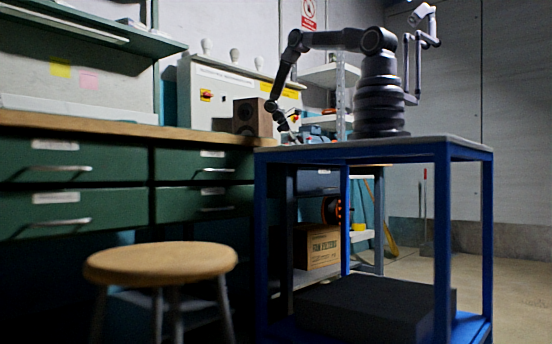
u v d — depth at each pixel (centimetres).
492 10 330.6
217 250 81.0
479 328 121.3
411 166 377.9
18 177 79.9
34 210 82.2
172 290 68.1
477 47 338.6
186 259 72.3
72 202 88.2
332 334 113.8
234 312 146.9
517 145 320.9
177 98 195.2
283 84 155.9
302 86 250.3
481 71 336.9
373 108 117.9
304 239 206.4
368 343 106.8
